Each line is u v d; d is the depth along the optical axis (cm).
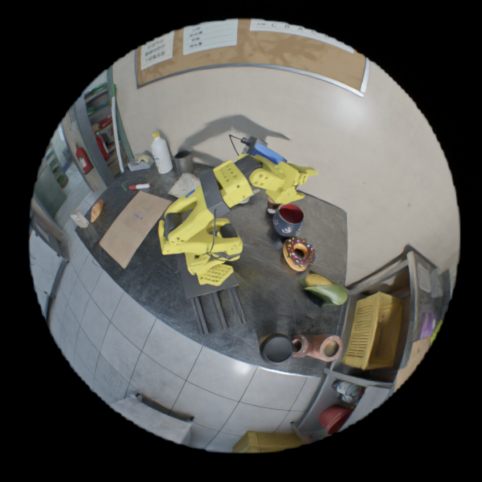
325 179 51.4
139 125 56.5
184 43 16.9
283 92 31.5
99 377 45.4
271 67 24.1
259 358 29.3
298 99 31.7
